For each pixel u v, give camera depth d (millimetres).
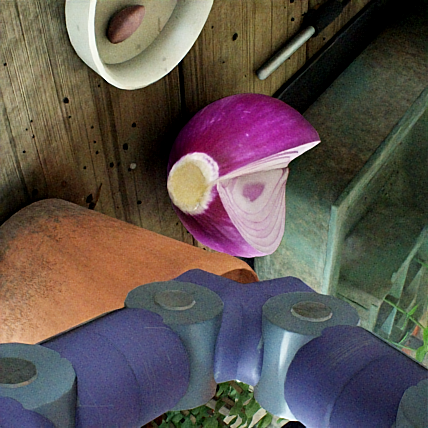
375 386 128
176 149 328
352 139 432
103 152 313
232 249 332
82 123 293
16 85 253
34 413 112
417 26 505
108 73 261
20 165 273
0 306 261
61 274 253
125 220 350
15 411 110
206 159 304
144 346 137
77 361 127
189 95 349
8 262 264
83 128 295
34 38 251
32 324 251
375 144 429
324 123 442
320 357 138
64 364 125
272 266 474
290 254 454
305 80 439
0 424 107
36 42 252
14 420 108
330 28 447
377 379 128
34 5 243
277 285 163
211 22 338
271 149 311
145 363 135
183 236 404
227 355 150
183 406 149
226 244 328
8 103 254
